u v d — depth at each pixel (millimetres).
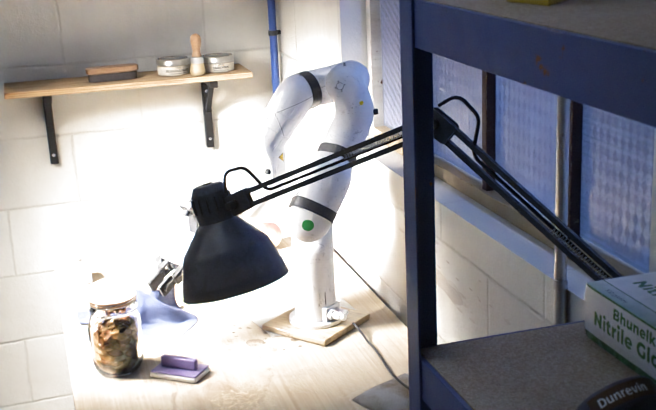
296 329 2377
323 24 2836
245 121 3509
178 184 3497
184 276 1726
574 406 1053
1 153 3310
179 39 3378
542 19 851
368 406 2038
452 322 2177
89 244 3463
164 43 3367
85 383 2198
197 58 3221
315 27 2916
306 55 3045
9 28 3224
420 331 1163
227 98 3471
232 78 3254
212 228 1712
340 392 2103
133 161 3435
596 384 1097
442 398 1123
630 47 697
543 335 1220
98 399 2125
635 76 695
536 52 823
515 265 1850
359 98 2223
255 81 3484
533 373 1127
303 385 2140
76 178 3396
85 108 3348
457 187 2246
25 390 3527
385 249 2550
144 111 3404
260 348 2324
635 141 1616
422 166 1149
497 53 891
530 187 1976
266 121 2297
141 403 2099
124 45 3333
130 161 3432
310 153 3136
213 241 1699
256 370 2218
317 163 1606
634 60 694
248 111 3503
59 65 3292
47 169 3363
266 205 2344
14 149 3318
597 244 1763
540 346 1191
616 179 1681
